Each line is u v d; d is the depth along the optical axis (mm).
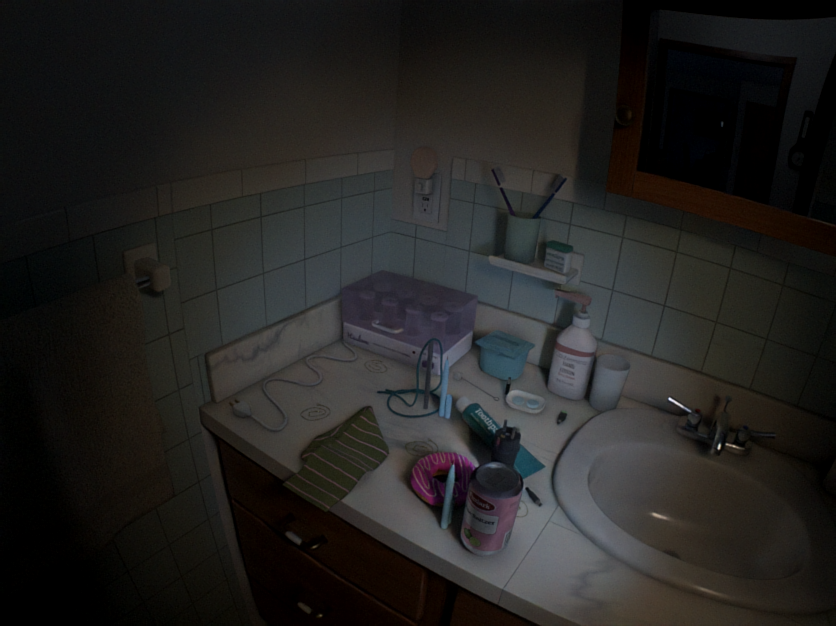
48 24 474
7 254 521
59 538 588
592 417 911
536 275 944
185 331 820
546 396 990
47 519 570
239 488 937
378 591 774
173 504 886
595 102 855
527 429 890
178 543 918
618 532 646
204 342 861
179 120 691
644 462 843
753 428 839
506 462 720
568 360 953
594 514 681
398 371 1050
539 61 886
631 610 537
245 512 963
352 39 925
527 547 643
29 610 647
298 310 1043
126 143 630
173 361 814
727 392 856
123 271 689
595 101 854
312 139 935
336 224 1061
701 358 886
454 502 667
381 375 1033
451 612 717
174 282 774
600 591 569
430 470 739
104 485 654
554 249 945
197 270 806
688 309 875
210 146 755
